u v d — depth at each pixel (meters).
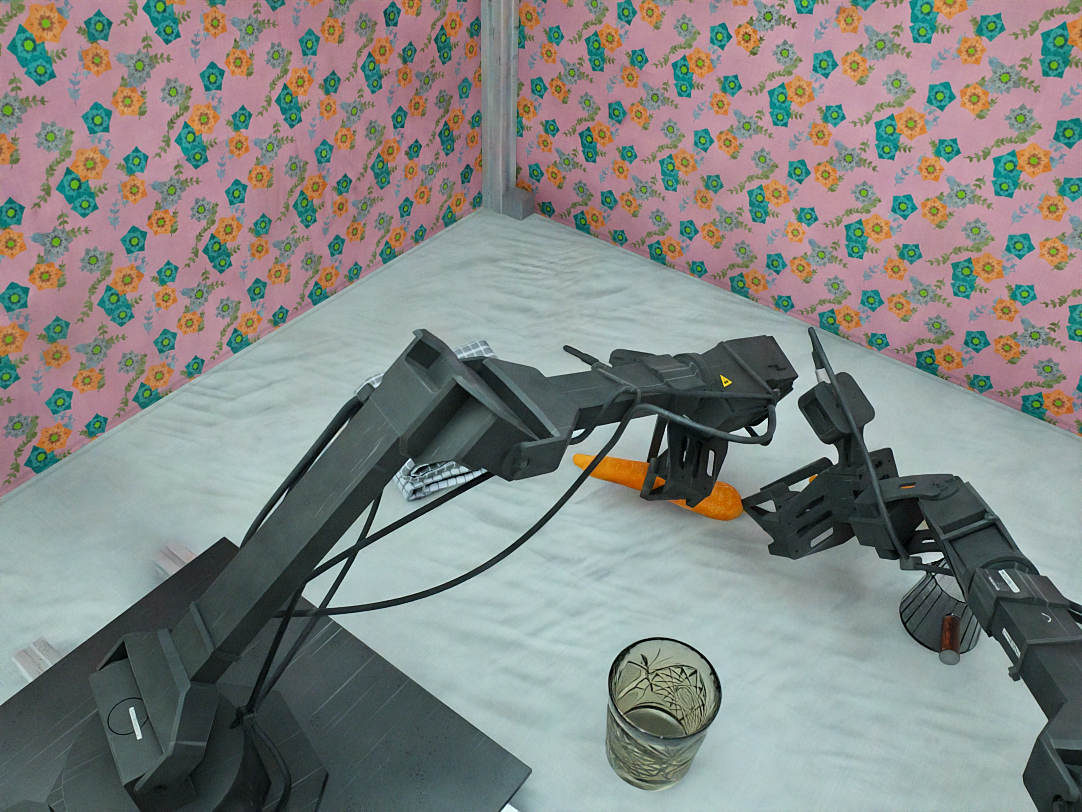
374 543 0.879
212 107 0.921
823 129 1.031
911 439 1.019
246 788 0.593
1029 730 0.740
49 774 0.651
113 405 0.982
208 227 0.985
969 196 0.966
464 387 0.497
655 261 1.298
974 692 0.767
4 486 0.908
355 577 0.847
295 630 0.757
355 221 1.181
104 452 0.965
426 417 0.504
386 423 0.516
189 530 0.884
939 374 1.107
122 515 0.896
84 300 0.894
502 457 0.534
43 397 0.902
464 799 0.650
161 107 0.872
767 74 1.038
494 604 0.828
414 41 1.124
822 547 0.715
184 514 0.900
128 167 0.871
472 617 0.816
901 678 0.777
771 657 0.791
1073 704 0.410
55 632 0.787
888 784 0.702
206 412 1.020
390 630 0.802
